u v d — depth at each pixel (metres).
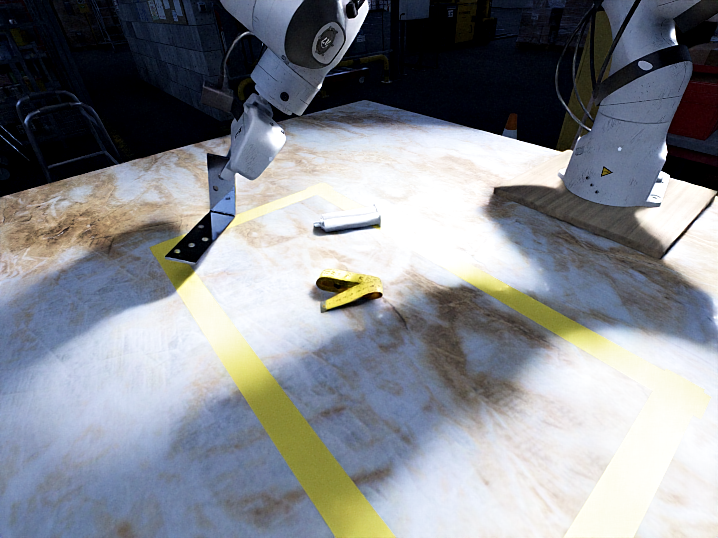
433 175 0.798
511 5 19.753
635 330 0.430
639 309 0.457
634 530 0.273
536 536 0.275
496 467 0.317
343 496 0.304
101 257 0.604
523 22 7.576
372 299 0.495
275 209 0.707
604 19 1.987
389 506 0.297
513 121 2.356
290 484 0.314
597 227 0.585
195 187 0.806
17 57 3.289
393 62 5.472
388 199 0.719
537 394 0.371
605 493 0.295
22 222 0.718
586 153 0.647
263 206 0.719
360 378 0.397
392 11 5.089
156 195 0.784
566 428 0.341
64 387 0.402
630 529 0.274
